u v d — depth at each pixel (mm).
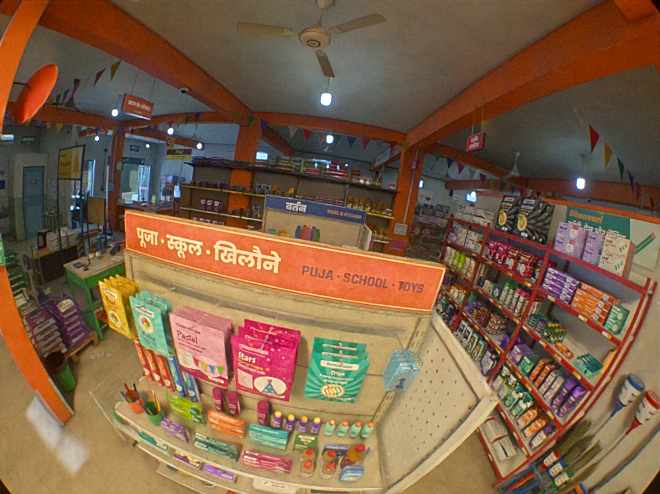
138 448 757
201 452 528
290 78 2453
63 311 1068
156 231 659
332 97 2964
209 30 1303
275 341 557
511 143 2619
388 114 3230
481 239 2263
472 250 2306
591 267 736
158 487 554
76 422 582
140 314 515
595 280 849
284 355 513
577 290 844
